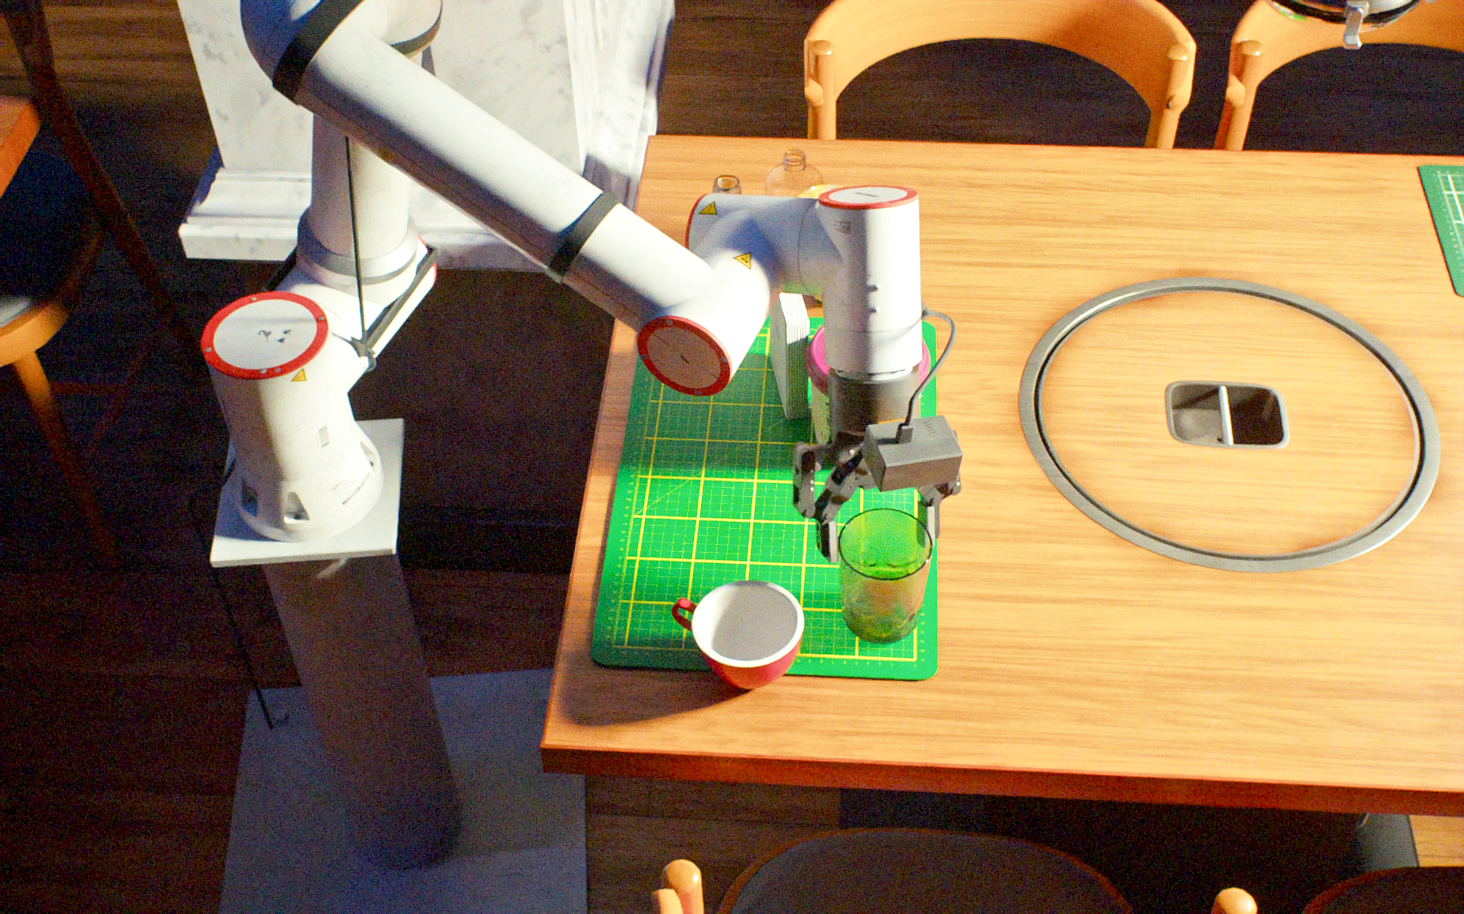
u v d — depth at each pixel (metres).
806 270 1.425
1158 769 1.462
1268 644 1.547
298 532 1.753
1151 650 1.545
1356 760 1.465
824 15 2.153
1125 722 1.495
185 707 2.421
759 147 2.042
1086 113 3.301
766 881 1.717
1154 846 2.000
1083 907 1.690
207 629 2.512
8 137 2.081
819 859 1.731
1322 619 1.565
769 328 1.829
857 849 1.738
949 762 1.471
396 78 1.353
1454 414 1.733
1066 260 1.898
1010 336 1.819
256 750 2.357
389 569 1.880
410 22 1.475
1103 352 1.802
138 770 2.353
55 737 2.392
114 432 2.781
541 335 2.258
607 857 2.252
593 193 1.382
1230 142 2.197
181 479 2.710
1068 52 3.436
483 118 1.372
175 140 3.294
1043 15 2.250
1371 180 1.981
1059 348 1.807
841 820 2.278
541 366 2.298
